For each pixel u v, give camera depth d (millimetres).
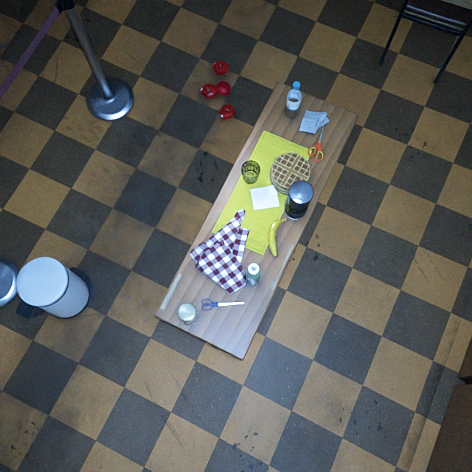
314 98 2517
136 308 3184
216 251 2292
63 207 3381
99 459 2945
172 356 3098
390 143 3480
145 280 3234
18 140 3523
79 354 3110
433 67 3639
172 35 3748
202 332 2200
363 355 3085
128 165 3462
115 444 2965
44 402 3037
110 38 3746
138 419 3001
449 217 3325
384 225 3316
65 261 3277
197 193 3398
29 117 3572
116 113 3543
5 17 3801
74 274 3019
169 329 3144
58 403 3034
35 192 3414
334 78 3629
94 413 3014
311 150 2436
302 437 2961
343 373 3057
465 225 3308
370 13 3774
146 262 3267
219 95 3605
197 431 2977
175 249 3289
